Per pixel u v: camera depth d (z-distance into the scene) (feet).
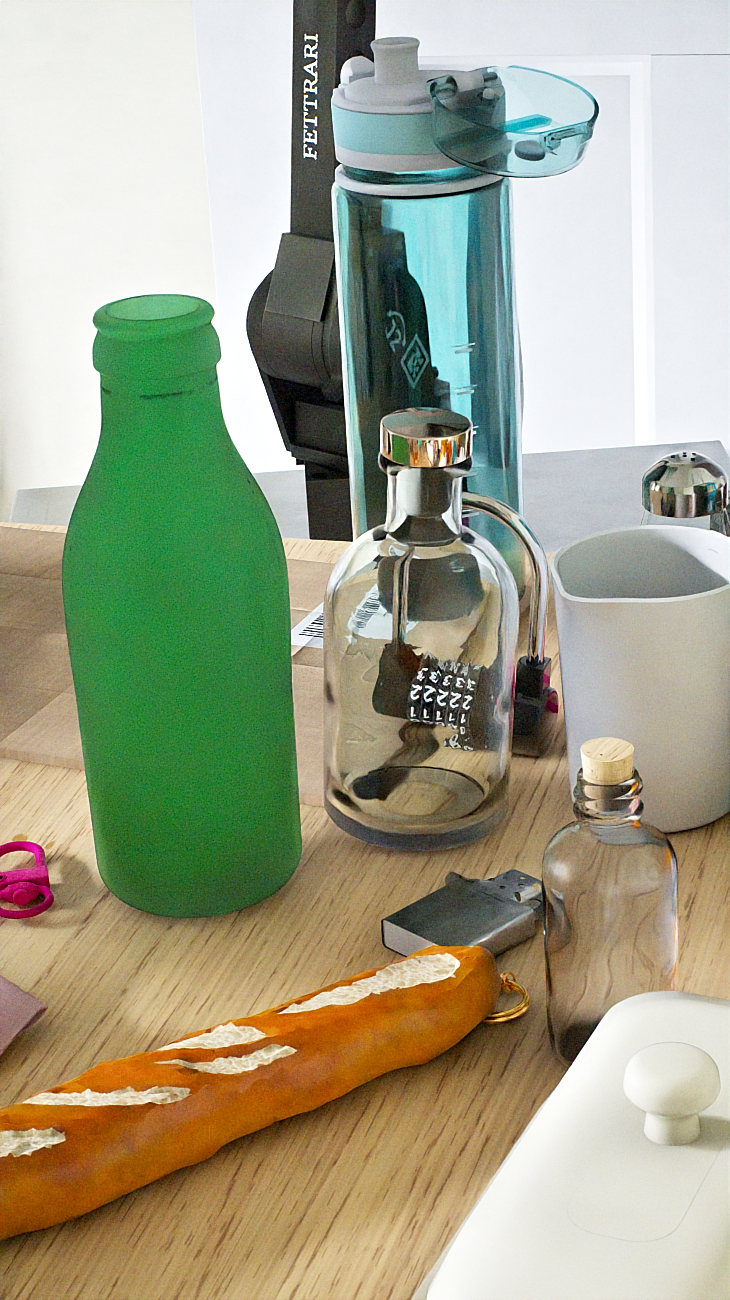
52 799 3.083
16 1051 2.566
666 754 2.858
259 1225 2.276
